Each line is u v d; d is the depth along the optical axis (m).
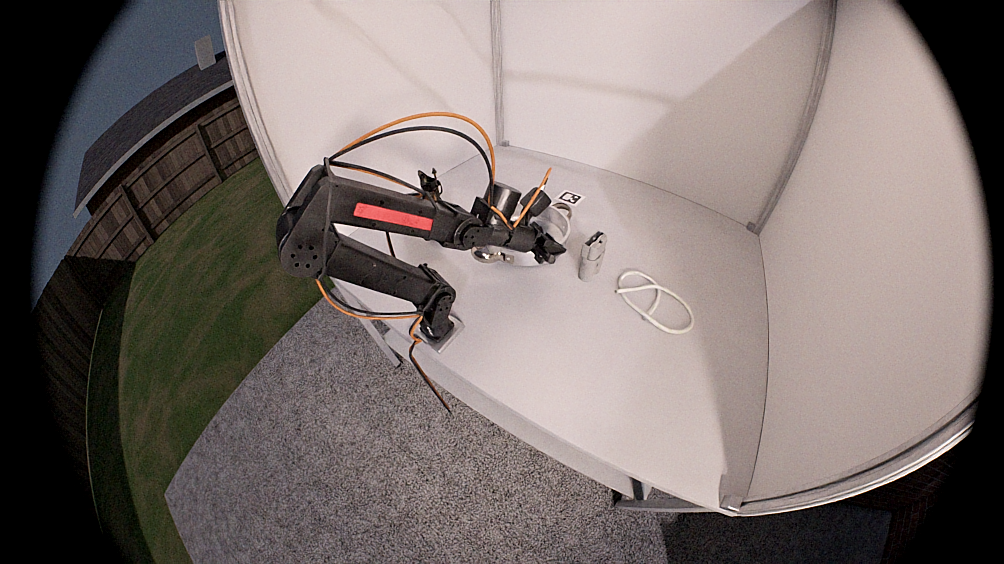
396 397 1.196
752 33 0.413
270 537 0.629
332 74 0.522
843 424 0.180
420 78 0.762
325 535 0.718
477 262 0.728
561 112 1.026
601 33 0.708
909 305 0.108
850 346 0.228
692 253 0.746
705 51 0.560
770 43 0.396
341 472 0.932
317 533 0.715
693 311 0.605
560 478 0.958
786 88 0.459
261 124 0.420
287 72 0.417
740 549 0.589
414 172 0.957
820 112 0.390
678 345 0.547
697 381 0.487
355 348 1.367
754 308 0.600
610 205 0.908
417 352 1.111
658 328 0.579
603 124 0.966
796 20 0.271
